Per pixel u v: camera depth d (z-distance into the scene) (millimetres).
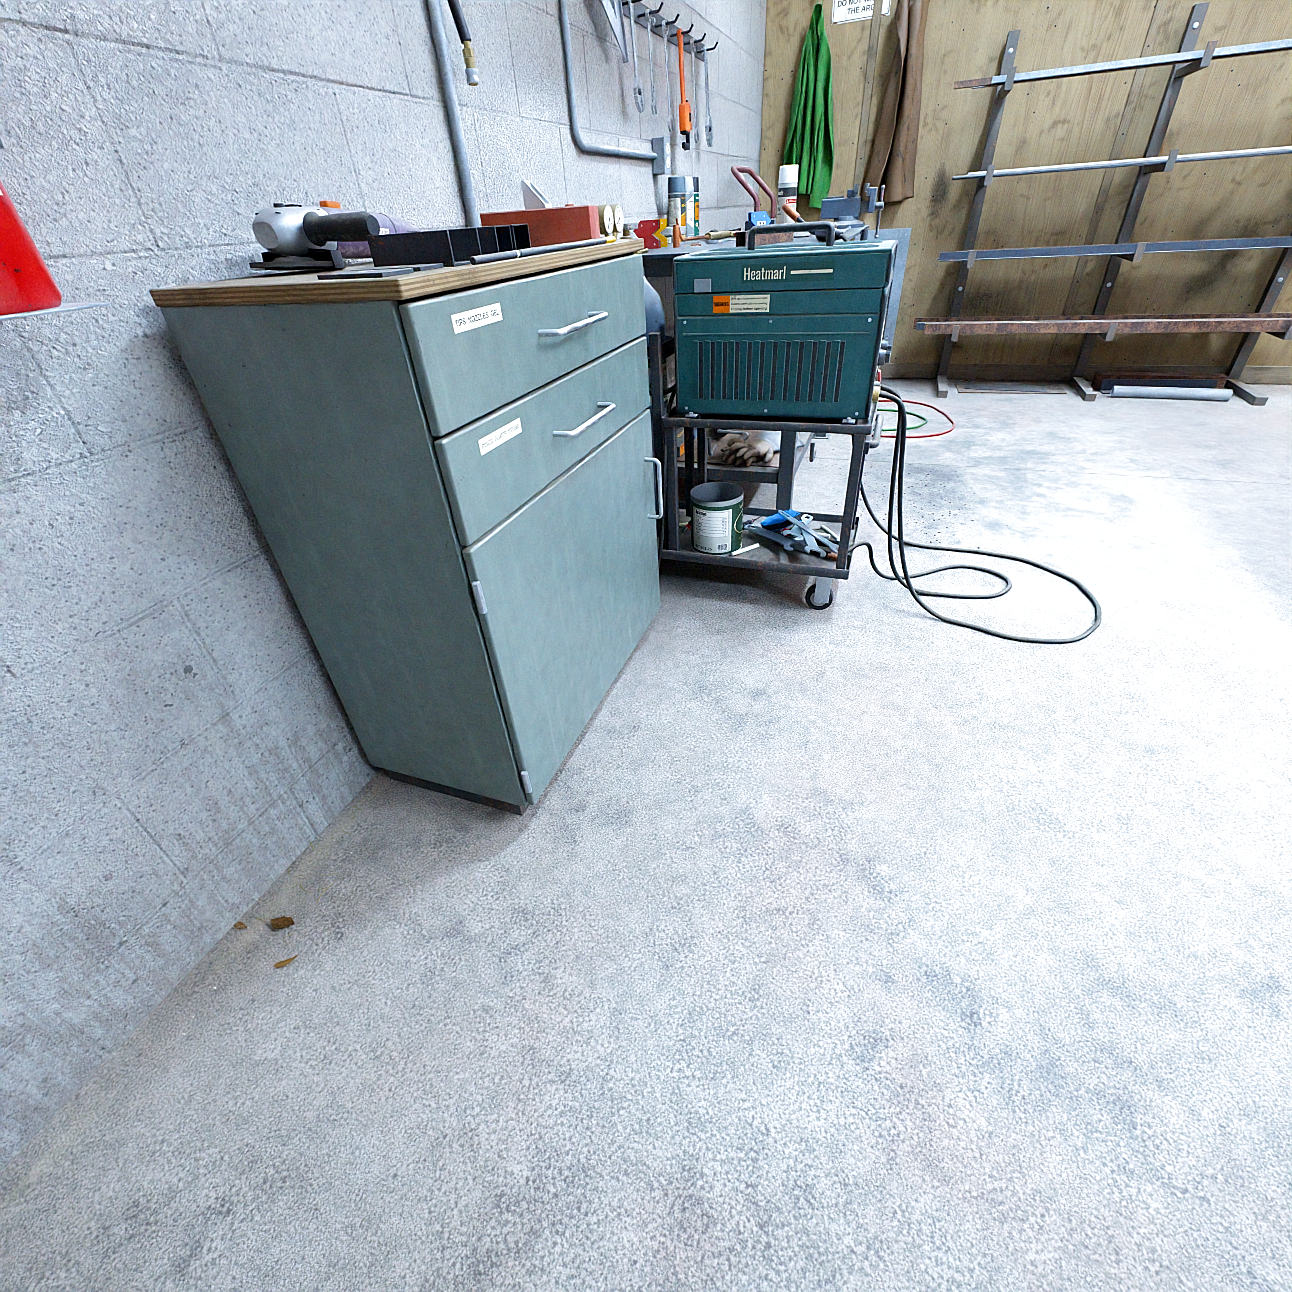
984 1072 811
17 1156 801
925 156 3253
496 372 824
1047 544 1985
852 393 1411
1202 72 2773
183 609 893
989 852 1079
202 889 989
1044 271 3349
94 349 744
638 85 1839
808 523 1852
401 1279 685
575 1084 829
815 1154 752
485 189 1362
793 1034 862
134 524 814
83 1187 770
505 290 814
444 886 1090
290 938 1027
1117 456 2573
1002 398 3380
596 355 1090
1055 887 1018
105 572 792
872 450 2819
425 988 946
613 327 1136
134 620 835
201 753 951
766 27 3186
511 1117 803
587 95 1695
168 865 932
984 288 3480
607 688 1403
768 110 3369
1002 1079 804
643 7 1901
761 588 1868
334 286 668
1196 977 891
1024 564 1889
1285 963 899
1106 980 895
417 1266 693
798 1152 755
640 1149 767
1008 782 1203
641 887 1065
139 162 757
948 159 3229
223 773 991
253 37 858
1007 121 3074
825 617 1717
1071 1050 826
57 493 733
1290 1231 673
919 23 2891
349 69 1003
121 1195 761
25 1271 709
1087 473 2444
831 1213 708
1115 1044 828
